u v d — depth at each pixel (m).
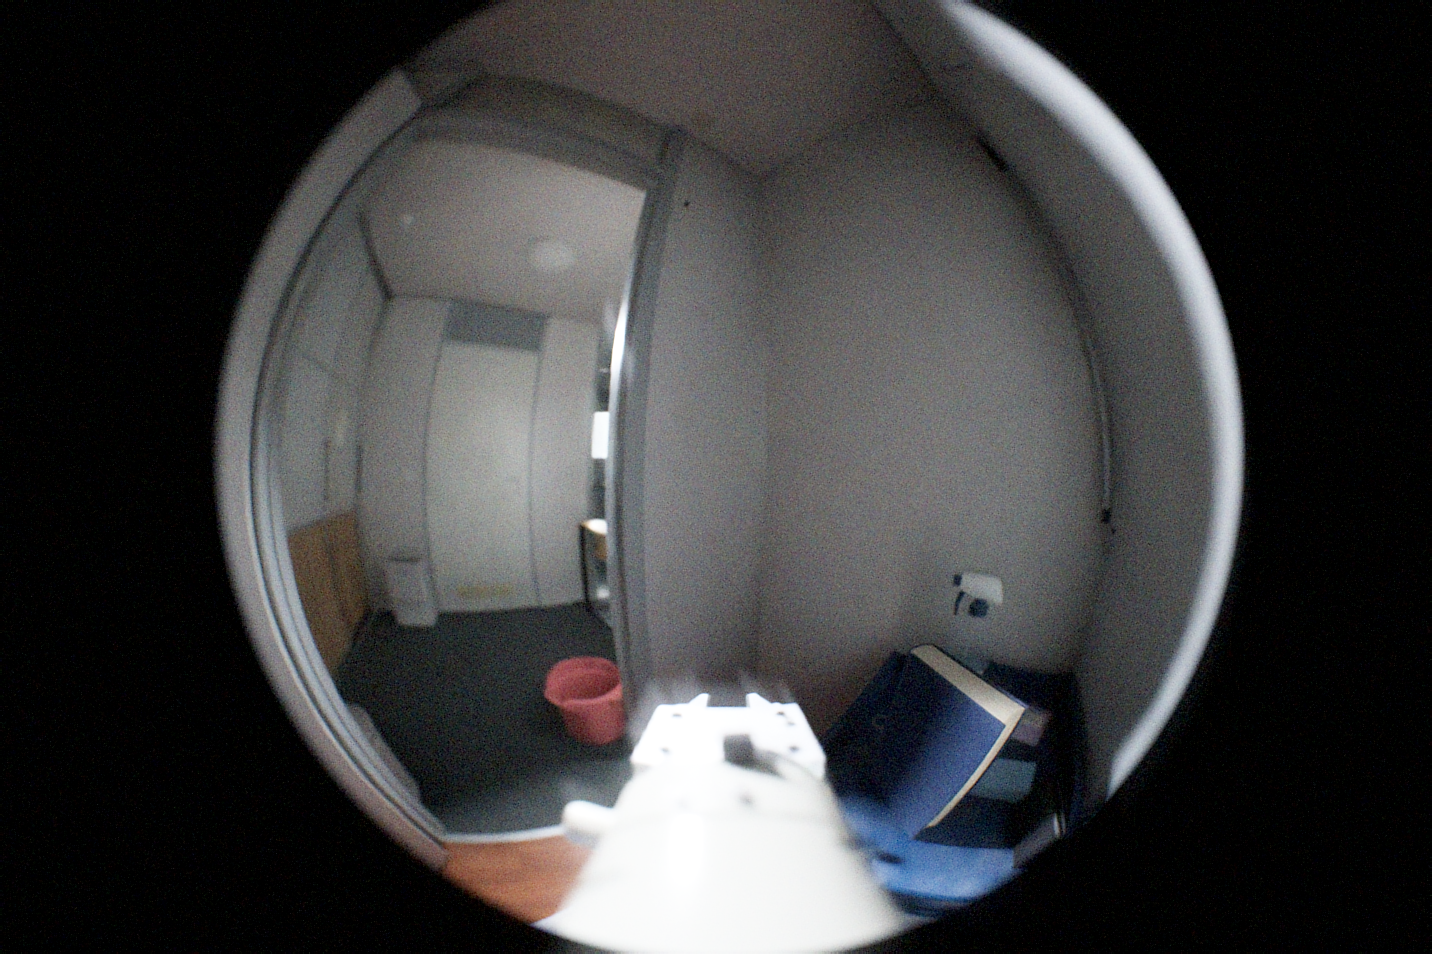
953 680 0.175
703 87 0.458
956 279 0.454
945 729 0.146
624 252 1.428
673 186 0.632
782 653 0.753
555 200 0.918
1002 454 0.408
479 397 1.677
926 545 0.512
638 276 0.598
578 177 0.816
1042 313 0.318
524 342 1.932
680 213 0.666
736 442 0.781
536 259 1.234
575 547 2.182
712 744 0.071
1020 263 0.330
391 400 1.178
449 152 0.369
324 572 0.407
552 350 2.088
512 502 1.841
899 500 0.568
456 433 1.556
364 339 0.846
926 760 0.144
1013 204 0.293
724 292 0.770
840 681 0.603
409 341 1.240
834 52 0.251
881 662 0.536
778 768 0.055
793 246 0.797
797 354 0.787
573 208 1.004
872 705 0.373
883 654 0.538
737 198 0.832
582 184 0.864
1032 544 0.342
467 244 0.987
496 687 0.879
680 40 0.241
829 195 0.682
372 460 1.065
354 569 0.755
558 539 2.091
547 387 2.072
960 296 0.454
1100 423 0.241
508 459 1.837
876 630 0.564
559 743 0.682
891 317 0.583
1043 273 0.294
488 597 1.610
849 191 0.629
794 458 0.783
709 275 0.735
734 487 0.771
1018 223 0.302
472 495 1.628
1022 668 0.259
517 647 1.289
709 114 0.586
